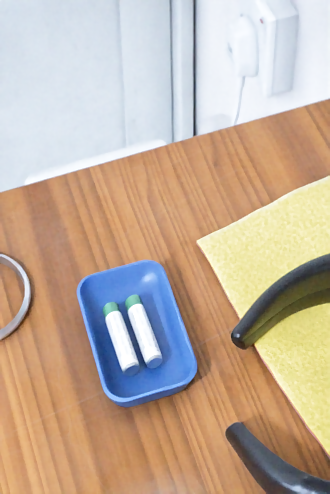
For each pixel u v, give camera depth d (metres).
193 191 0.635
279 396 0.545
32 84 1.376
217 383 0.550
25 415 0.540
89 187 0.638
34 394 0.548
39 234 0.616
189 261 0.601
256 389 0.548
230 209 0.626
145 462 0.522
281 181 0.639
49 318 0.578
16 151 1.444
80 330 0.573
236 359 0.559
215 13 1.267
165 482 0.515
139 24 1.363
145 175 0.644
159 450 0.526
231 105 1.292
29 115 1.410
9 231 0.617
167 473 0.518
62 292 0.589
